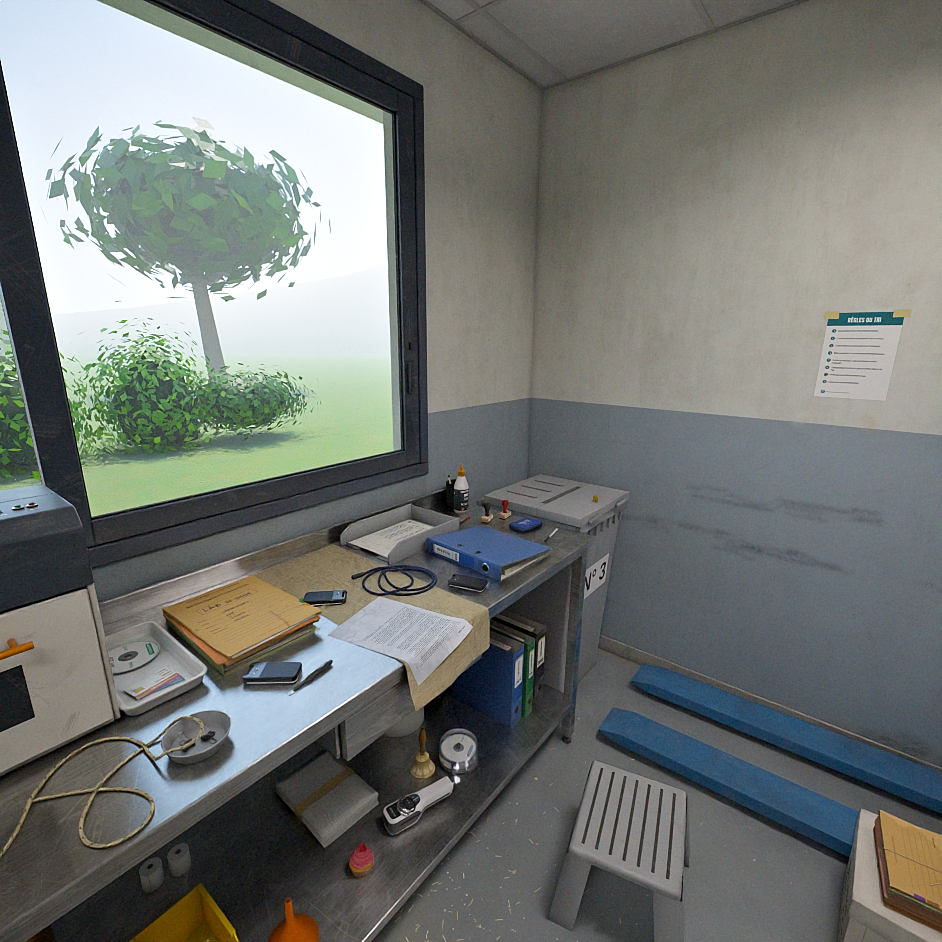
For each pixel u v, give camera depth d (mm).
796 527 1998
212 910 1154
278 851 1409
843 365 1803
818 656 2039
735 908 1461
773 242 1862
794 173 1784
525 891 1501
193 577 1400
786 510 2008
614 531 2335
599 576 2308
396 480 1971
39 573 802
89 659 874
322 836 1414
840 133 1687
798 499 1974
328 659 1124
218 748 868
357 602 1365
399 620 1279
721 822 1721
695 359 2110
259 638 1121
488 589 1444
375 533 1828
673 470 2259
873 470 1809
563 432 2573
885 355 1725
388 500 1976
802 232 1803
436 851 1413
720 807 1777
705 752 1907
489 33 1873
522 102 2198
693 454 2191
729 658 2267
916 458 1728
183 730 907
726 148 1896
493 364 2358
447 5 1717
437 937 1383
